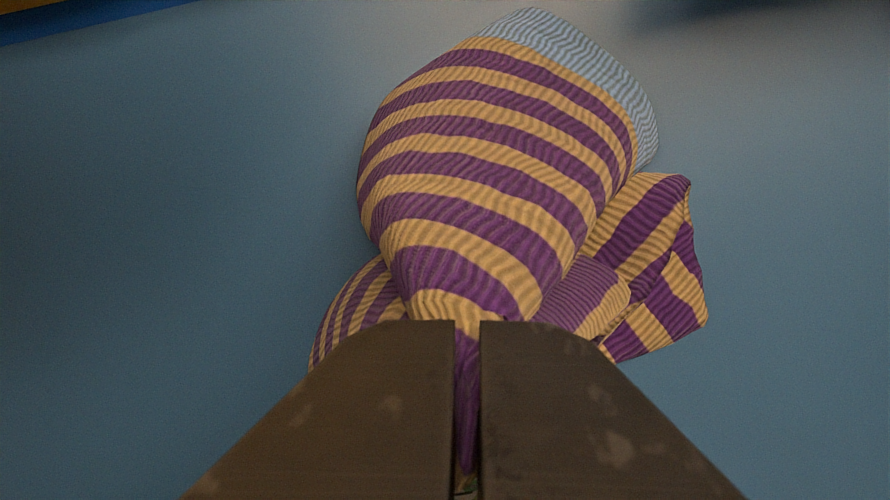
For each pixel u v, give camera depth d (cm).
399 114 17.9
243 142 22.3
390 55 21.8
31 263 23.1
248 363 23.4
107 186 22.7
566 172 14.7
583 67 19.4
